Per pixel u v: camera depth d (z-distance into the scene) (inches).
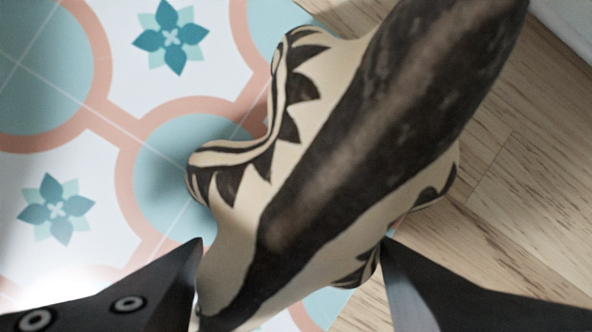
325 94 3.74
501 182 7.27
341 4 6.55
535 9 6.82
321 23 6.45
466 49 3.25
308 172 3.60
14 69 5.89
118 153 6.22
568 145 7.38
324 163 3.53
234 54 6.31
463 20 3.25
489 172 7.22
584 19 6.60
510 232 7.40
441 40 3.27
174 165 6.35
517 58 7.07
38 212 6.14
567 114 7.32
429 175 3.75
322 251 3.75
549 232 7.51
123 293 3.69
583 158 7.46
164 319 3.68
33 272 6.22
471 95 3.40
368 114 3.40
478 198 7.24
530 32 7.06
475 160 7.15
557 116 7.29
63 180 6.14
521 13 3.42
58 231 6.21
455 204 7.19
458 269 7.32
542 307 3.40
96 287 6.37
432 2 3.44
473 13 3.25
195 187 4.82
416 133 3.36
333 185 3.51
